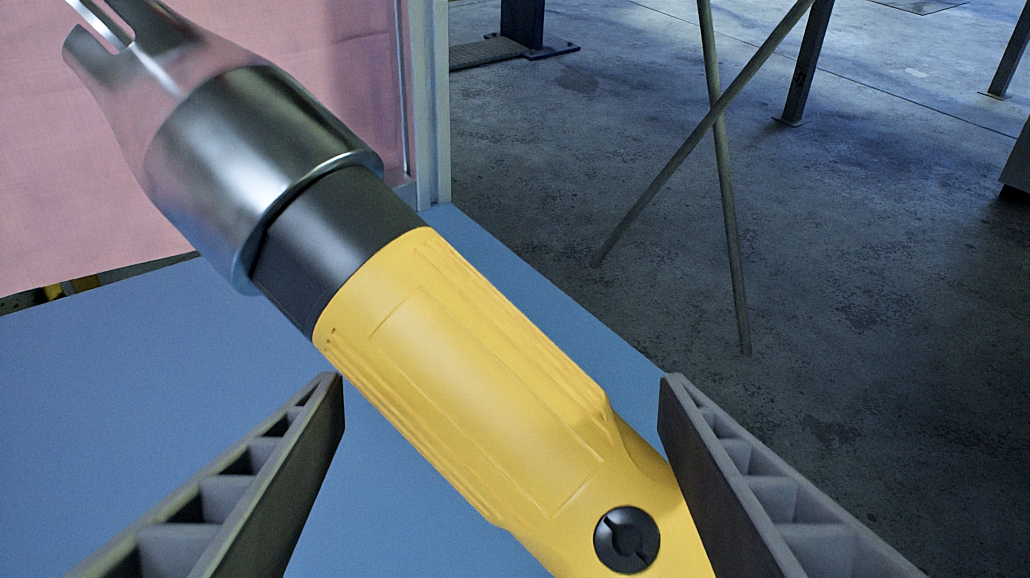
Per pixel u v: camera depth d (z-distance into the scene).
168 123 0.162
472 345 0.157
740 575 0.115
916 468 1.607
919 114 3.235
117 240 0.645
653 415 0.541
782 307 2.057
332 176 0.167
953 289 2.163
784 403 1.751
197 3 0.584
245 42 0.623
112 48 0.564
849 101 3.323
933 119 3.196
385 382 0.161
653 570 0.147
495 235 2.293
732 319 2.003
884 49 3.947
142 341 0.582
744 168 2.739
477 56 3.506
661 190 2.574
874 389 1.804
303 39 0.652
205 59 0.173
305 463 0.140
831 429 1.690
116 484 0.472
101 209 0.624
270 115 0.165
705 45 1.613
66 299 0.620
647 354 1.872
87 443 0.497
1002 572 1.408
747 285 2.135
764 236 2.357
